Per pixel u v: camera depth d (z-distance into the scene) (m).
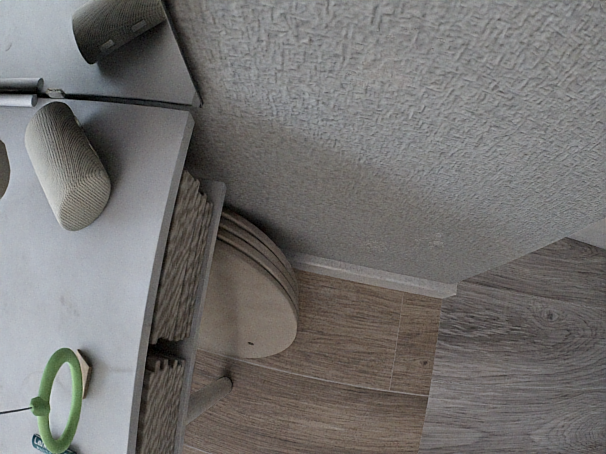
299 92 0.236
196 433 0.722
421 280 0.699
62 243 0.239
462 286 0.782
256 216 0.540
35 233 0.241
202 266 0.372
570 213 0.283
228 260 0.499
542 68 0.150
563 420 0.703
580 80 0.144
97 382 0.219
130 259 0.237
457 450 0.706
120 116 0.259
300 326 0.769
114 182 0.248
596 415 0.696
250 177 0.399
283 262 0.547
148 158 0.251
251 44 0.200
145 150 0.252
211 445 0.717
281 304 0.552
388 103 0.224
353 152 0.297
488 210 0.333
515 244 0.400
